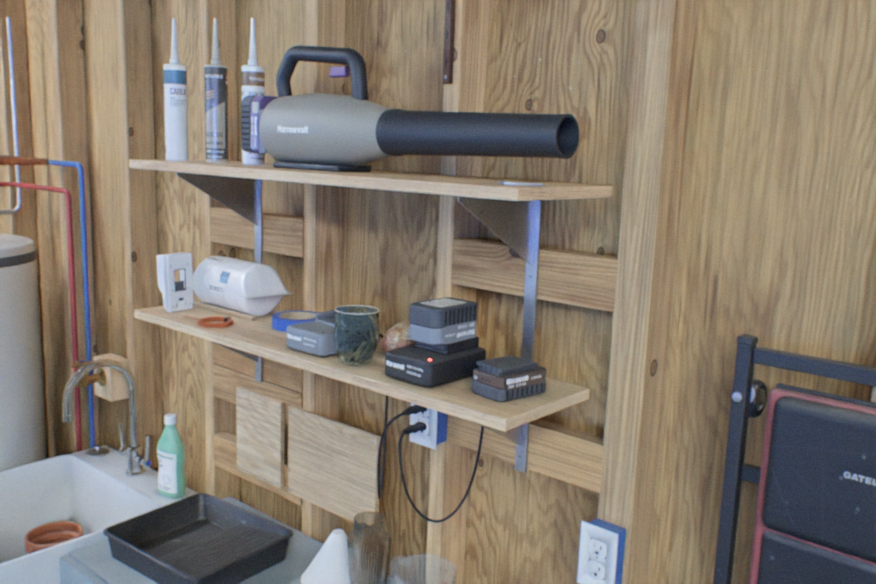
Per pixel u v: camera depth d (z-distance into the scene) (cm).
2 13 280.2
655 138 129.6
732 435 123.6
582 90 147.2
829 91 120.7
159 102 237.4
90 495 246.8
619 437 139.9
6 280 241.8
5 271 241.1
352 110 148.5
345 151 150.3
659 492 146.1
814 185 123.4
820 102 121.6
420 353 139.7
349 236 191.4
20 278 247.1
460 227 160.9
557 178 152.7
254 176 154.0
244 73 177.4
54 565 197.6
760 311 130.8
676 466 143.4
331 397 197.4
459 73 154.1
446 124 136.1
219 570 168.9
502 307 164.4
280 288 187.2
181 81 182.7
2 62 282.4
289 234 191.7
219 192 188.7
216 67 179.0
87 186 268.8
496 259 152.9
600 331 150.3
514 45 155.6
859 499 108.6
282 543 183.7
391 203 181.3
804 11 121.7
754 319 131.6
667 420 143.5
